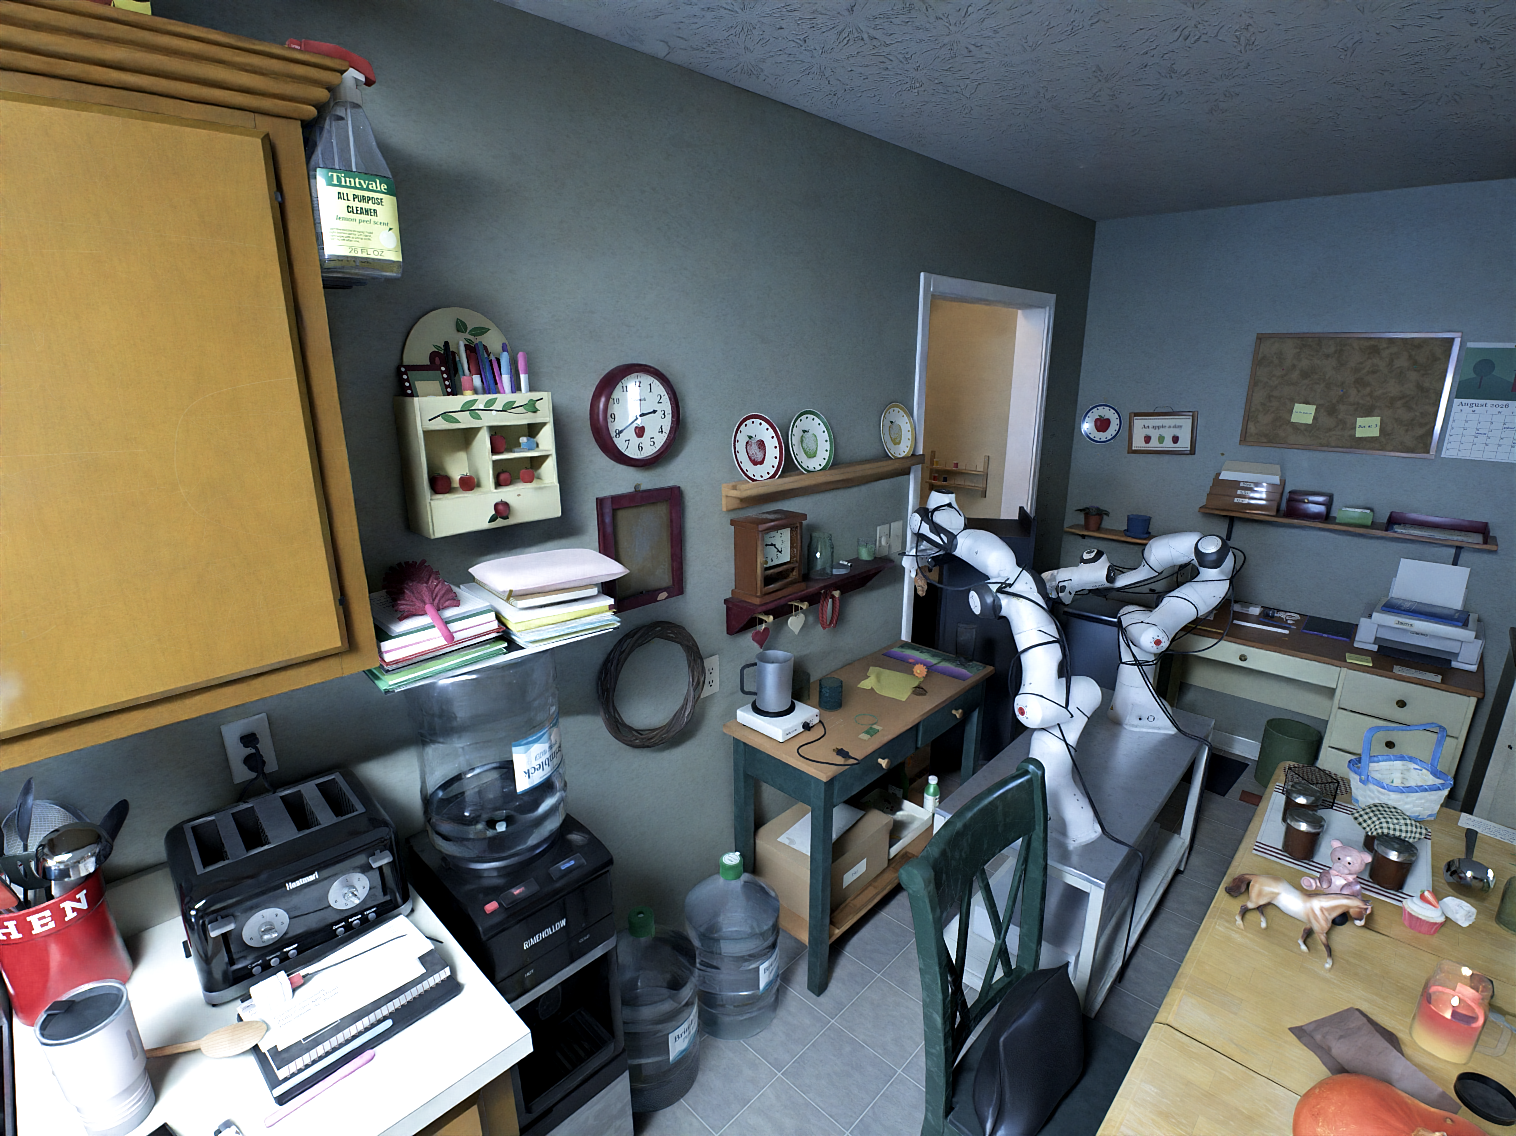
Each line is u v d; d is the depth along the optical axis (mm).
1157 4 1318
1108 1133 1011
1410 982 1243
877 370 2383
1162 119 1962
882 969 2232
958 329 3871
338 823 1155
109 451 810
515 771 1285
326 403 982
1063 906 2143
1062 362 3436
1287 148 2197
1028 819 1524
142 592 857
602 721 1828
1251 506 3076
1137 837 1865
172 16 1000
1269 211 2953
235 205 851
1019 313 3289
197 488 878
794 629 2234
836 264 2139
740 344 1924
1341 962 1292
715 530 1988
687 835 2141
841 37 1482
